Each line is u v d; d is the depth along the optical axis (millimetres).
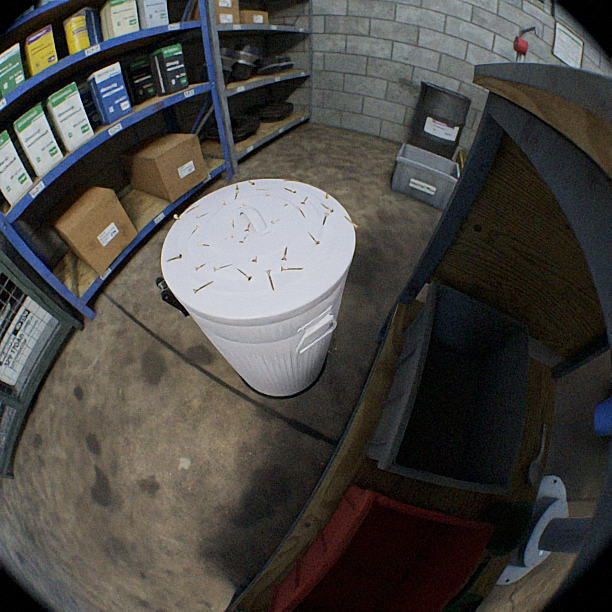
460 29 671
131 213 1121
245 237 338
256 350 385
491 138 246
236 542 497
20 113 323
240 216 364
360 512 269
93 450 613
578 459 430
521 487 351
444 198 1222
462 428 484
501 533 280
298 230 344
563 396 640
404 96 1452
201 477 616
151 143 1039
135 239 1020
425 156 1289
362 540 360
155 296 986
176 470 621
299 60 1527
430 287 492
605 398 534
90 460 587
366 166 1551
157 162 919
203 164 1169
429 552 289
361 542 357
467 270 519
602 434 398
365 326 897
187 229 364
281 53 1506
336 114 1897
